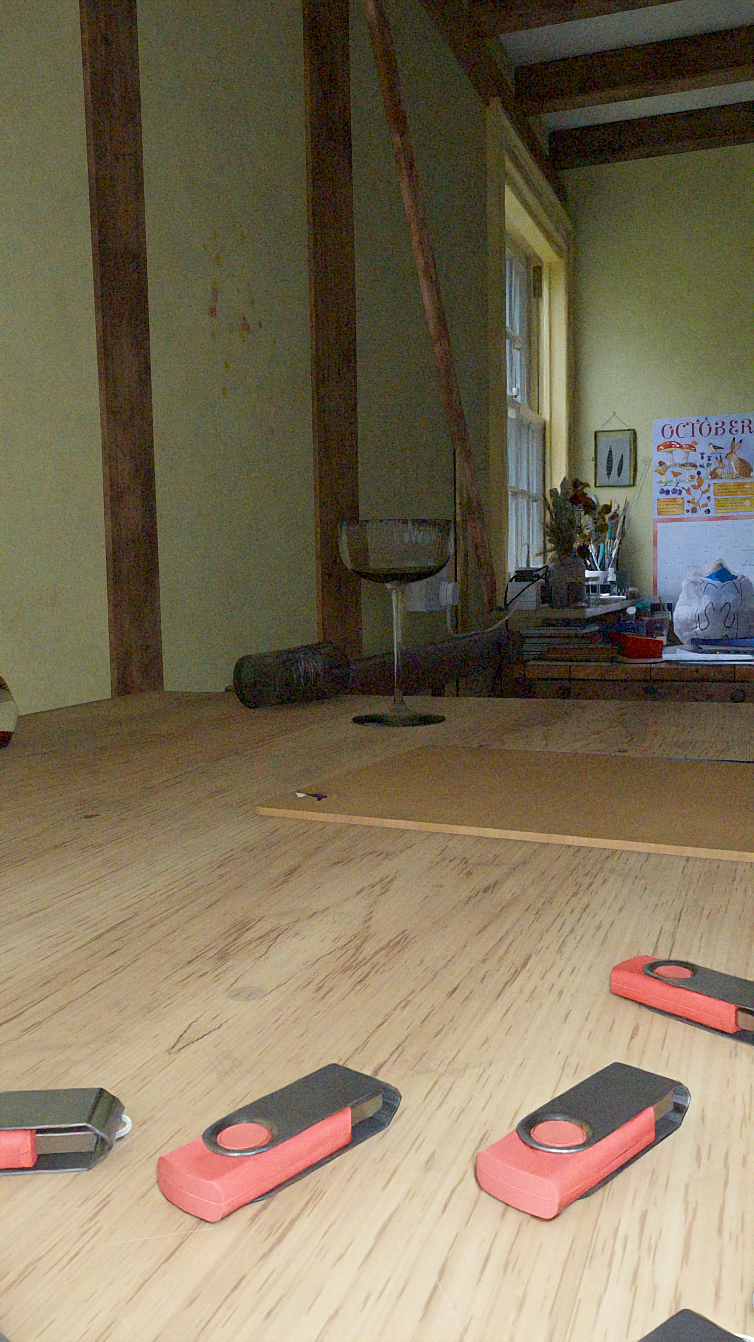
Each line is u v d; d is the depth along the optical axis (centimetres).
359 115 181.6
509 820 52.1
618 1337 17.4
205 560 134.2
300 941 36.6
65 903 41.4
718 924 37.6
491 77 260.4
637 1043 28.2
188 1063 27.5
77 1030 29.7
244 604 144.2
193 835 52.0
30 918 39.7
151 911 40.2
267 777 66.8
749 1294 18.4
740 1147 23.1
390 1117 24.2
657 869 44.6
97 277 111.4
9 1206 21.4
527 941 36.2
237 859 47.5
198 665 132.9
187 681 130.4
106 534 114.0
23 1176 22.4
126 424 116.2
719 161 337.6
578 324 355.9
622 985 30.7
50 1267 19.4
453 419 231.7
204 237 133.1
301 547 161.3
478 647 234.6
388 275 195.9
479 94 252.3
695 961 34.1
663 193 343.8
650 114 318.2
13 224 99.9
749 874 43.7
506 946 35.8
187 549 130.1
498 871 44.8
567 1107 22.8
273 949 35.9
